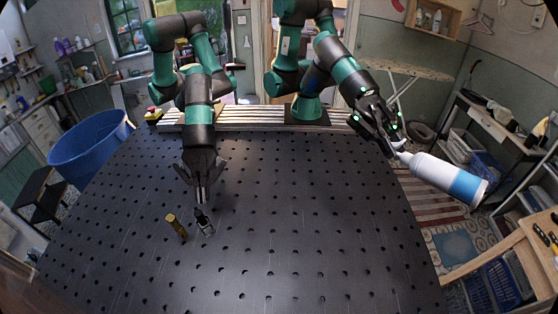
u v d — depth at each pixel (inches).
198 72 14.69
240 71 77.15
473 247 40.45
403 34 61.43
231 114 29.98
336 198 19.54
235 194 20.11
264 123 28.03
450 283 32.57
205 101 15.18
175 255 14.77
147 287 12.32
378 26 60.95
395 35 62.32
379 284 12.72
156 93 21.55
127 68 72.52
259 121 28.13
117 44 66.78
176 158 24.53
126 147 26.80
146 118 30.48
